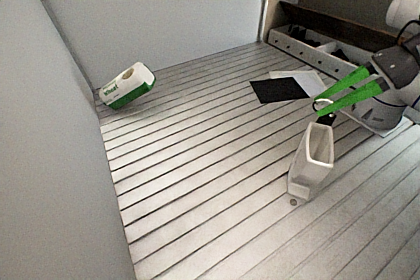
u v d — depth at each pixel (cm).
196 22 120.4
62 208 32.3
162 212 64.0
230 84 113.5
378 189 66.6
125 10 98.0
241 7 129.0
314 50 231.4
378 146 79.2
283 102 100.7
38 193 27.8
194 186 70.0
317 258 53.6
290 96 103.8
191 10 114.3
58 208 31.1
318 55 229.7
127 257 52.7
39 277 21.5
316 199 65.1
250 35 147.4
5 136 26.0
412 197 65.3
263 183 69.9
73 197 37.6
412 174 70.0
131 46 110.3
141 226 61.1
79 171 45.9
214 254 55.2
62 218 31.0
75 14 89.2
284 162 75.6
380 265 51.8
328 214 61.6
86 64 104.5
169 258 54.9
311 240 56.7
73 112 60.8
